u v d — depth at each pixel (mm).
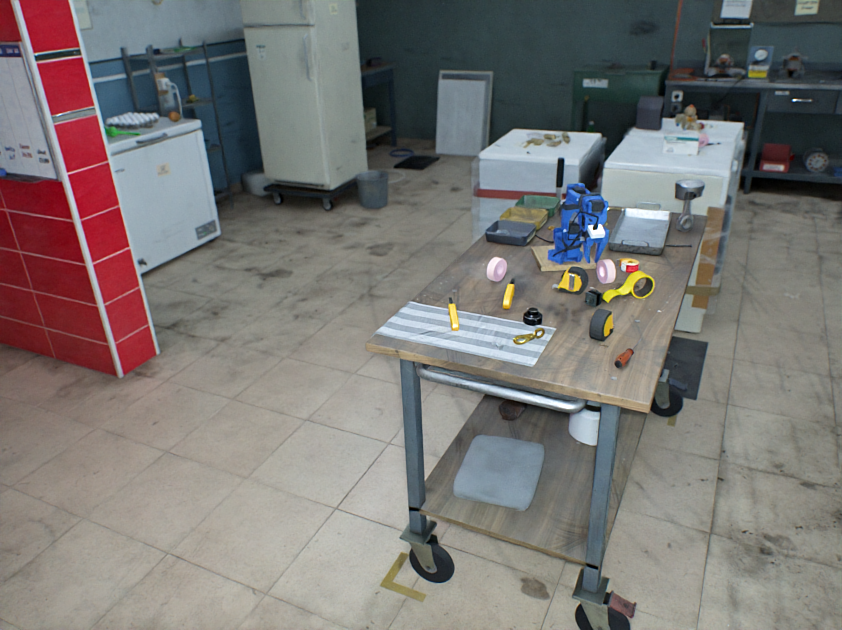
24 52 2575
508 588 2060
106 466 2651
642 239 2262
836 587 2018
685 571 2092
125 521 2376
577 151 3408
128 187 4093
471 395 2998
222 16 5461
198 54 5299
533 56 6327
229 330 3637
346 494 2458
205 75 5402
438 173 6286
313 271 4318
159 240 4384
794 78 5012
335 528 2310
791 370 3082
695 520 2280
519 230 2359
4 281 3327
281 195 5561
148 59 4580
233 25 5588
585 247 1849
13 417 2977
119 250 3108
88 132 2861
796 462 2523
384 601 2034
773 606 1968
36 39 2591
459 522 1908
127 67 4692
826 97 4873
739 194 5398
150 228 4300
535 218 2481
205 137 5516
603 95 5598
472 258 2176
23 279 3246
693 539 2207
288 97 5045
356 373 3200
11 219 3081
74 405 3044
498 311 1834
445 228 4944
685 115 3741
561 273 2044
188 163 4498
